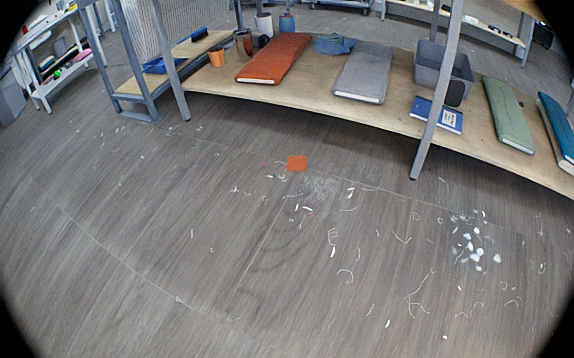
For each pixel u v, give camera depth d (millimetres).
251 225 958
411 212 942
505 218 870
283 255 878
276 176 1092
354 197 1004
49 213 1039
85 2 884
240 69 1286
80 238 943
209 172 1130
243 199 1031
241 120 1338
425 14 2366
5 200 1132
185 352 673
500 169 1034
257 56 1265
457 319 666
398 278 791
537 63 2043
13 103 1883
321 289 795
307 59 1311
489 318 638
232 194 1049
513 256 760
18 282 767
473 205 930
